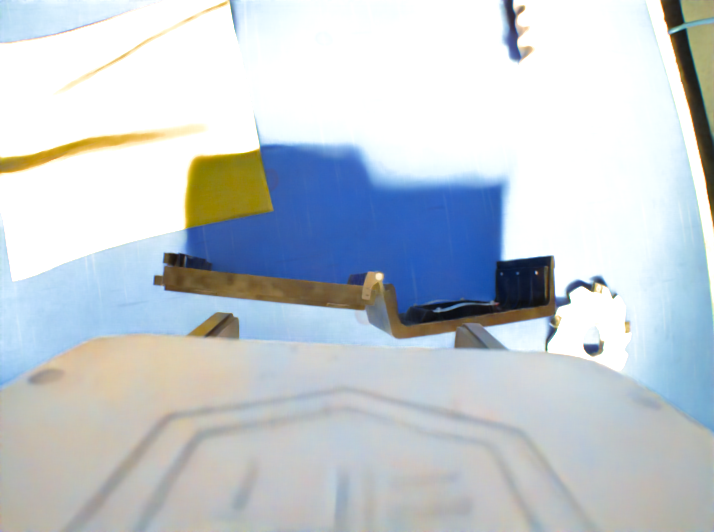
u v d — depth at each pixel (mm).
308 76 310
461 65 329
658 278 353
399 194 317
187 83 296
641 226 352
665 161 361
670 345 354
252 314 299
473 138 328
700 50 394
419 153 321
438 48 327
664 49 372
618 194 348
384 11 321
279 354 62
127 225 287
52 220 278
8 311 270
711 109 396
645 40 366
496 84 333
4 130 271
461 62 329
